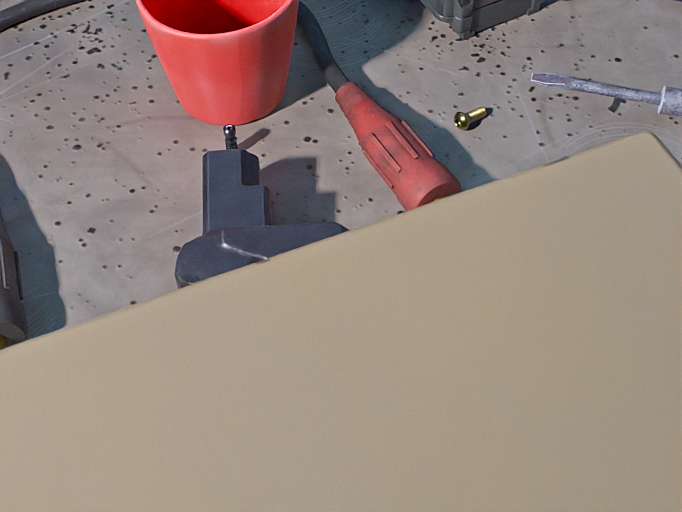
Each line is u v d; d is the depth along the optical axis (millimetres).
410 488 372
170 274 696
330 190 737
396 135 717
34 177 748
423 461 378
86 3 856
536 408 390
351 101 751
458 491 371
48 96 794
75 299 686
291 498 371
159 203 732
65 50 824
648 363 401
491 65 807
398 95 790
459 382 397
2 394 397
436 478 374
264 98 757
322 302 419
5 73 810
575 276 425
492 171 745
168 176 746
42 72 810
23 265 702
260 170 748
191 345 408
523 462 378
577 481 373
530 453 380
